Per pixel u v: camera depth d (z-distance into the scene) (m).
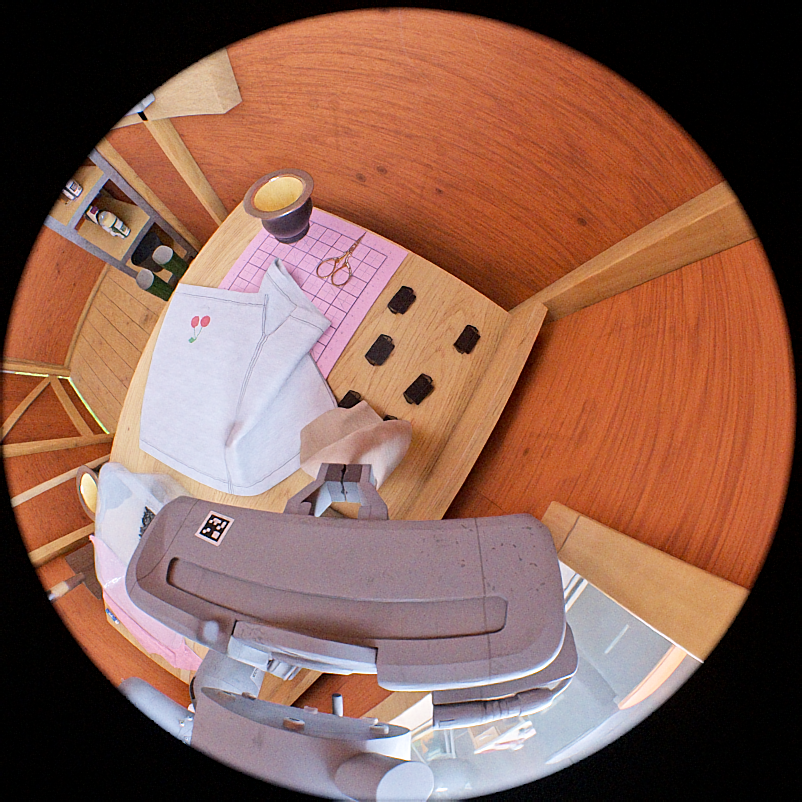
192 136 0.250
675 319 0.137
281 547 0.099
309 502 0.137
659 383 0.142
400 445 0.272
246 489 0.326
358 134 0.228
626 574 0.078
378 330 0.353
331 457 0.211
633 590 0.070
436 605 0.082
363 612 0.080
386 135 0.219
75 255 0.653
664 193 0.104
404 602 0.083
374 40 0.082
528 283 0.370
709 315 0.100
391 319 0.355
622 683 0.444
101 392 1.025
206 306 0.318
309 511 0.126
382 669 0.059
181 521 0.103
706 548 0.059
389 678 0.056
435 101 0.150
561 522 0.140
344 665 0.062
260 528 0.107
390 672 0.058
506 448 0.326
